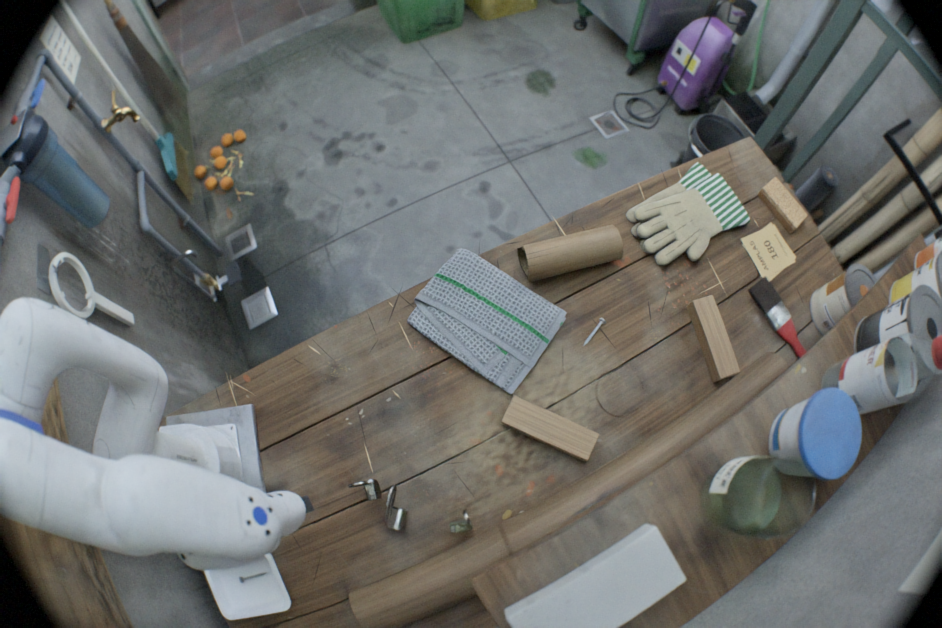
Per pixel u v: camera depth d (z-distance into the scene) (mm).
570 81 1981
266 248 1706
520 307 741
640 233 789
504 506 671
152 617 472
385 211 1752
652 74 2021
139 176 1092
